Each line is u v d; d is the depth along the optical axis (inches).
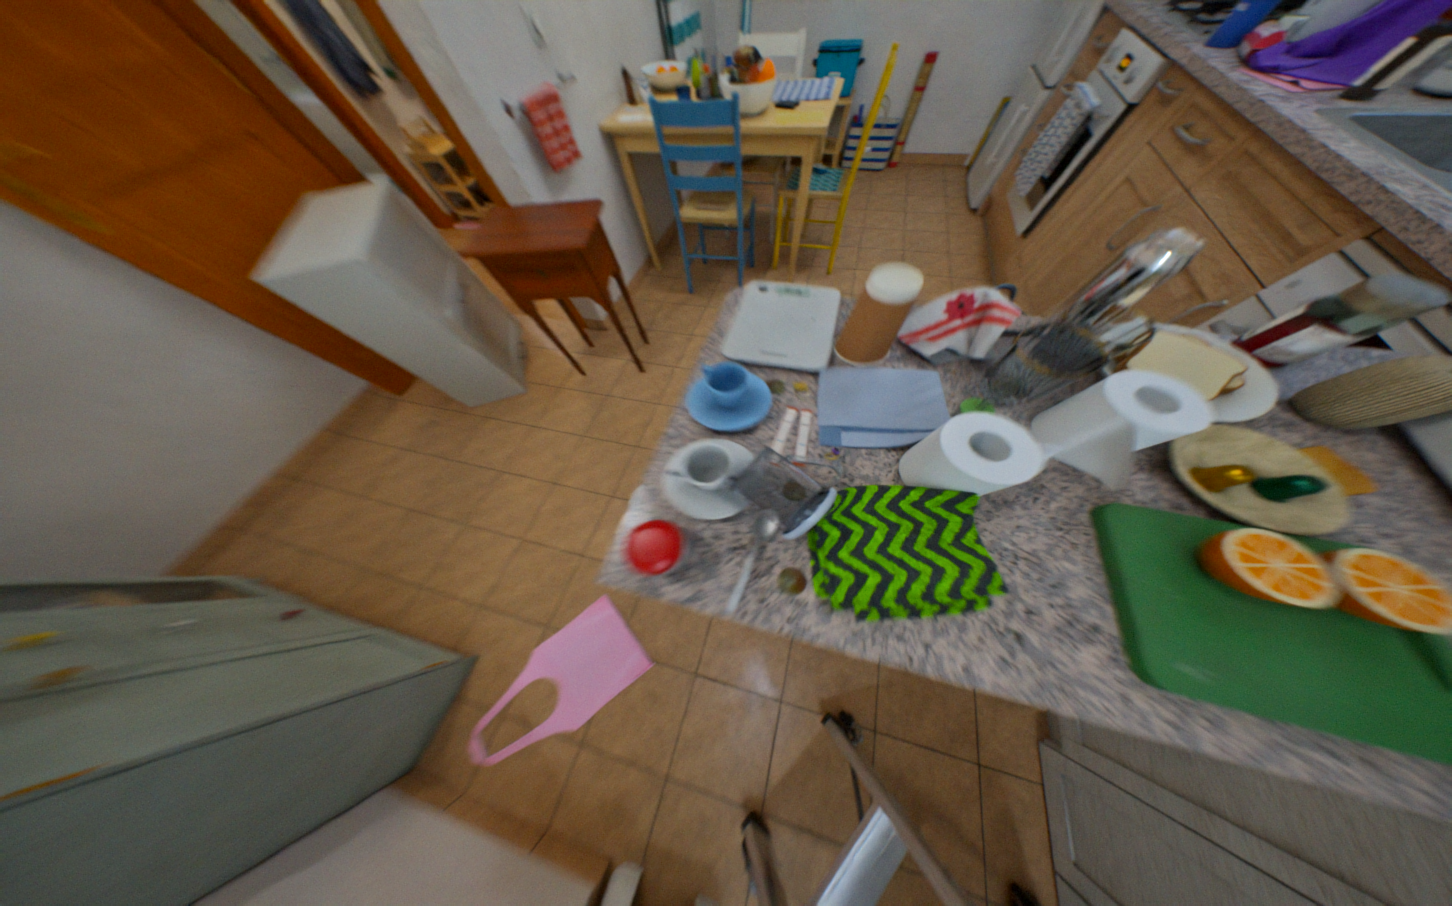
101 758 17.81
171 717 21.58
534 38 41.30
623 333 54.10
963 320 15.66
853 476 13.38
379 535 51.11
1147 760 25.74
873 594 10.60
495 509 52.09
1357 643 9.24
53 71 31.59
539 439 58.45
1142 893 24.19
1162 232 12.46
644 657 40.48
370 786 32.07
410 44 33.67
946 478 10.77
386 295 40.95
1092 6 55.09
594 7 48.89
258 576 49.03
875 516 11.82
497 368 56.84
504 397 63.87
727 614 11.14
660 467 14.17
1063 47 60.63
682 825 33.11
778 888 26.81
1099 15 55.37
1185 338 14.29
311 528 52.47
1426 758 8.05
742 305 18.21
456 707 39.29
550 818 33.97
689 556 11.67
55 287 35.97
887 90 89.62
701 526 12.74
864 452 13.90
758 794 33.89
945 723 35.74
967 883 30.07
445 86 36.41
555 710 38.44
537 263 41.35
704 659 40.14
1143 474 12.66
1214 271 30.34
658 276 81.20
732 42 88.07
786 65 89.69
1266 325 14.18
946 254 78.23
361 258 36.73
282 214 46.91
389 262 40.78
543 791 35.05
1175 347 14.09
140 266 37.64
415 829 30.61
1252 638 9.45
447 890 26.52
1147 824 24.66
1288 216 26.37
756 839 29.74
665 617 42.75
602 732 37.23
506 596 45.33
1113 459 11.69
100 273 38.03
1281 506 11.44
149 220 37.71
